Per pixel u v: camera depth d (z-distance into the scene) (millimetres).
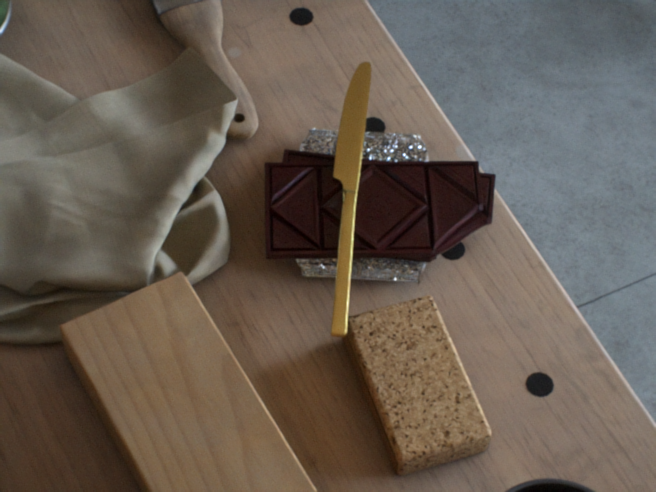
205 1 1178
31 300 1034
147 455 945
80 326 993
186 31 1163
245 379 976
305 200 1063
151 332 992
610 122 2259
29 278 1027
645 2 2390
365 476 983
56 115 1126
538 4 2381
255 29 1184
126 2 1195
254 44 1176
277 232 1047
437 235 1049
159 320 997
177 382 973
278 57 1169
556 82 2297
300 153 1091
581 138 2242
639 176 2207
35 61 1160
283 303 1051
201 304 1005
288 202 1061
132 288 1025
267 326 1041
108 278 1023
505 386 1021
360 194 1067
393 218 1057
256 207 1094
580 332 1045
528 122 2255
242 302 1051
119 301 1004
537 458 993
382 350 1000
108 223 1061
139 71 1158
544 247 2136
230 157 1117
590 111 2269
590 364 1032
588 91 2290
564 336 1043
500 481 984
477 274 1068
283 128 1133
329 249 1043
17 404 1003
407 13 2363
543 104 2274
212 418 960
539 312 1053
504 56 2322
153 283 1041
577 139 2240
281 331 1039
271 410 1006
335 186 1069
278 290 1057
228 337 1035
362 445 995
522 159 2218
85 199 1082
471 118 2256
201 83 1139
